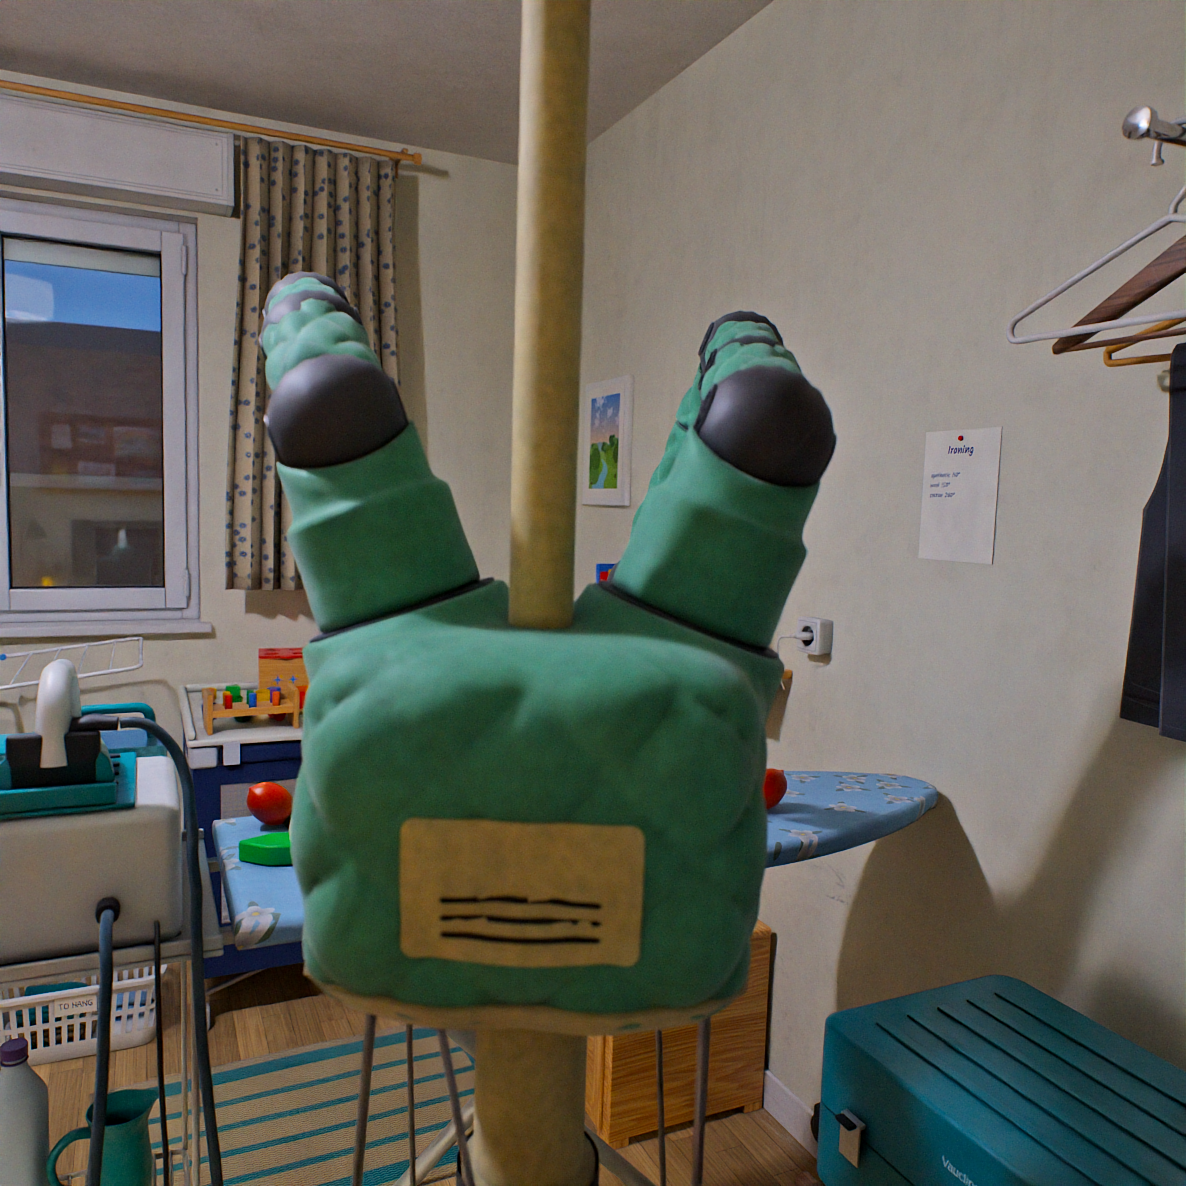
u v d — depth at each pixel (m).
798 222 2.090
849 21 1.933
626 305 2.832
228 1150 2.023
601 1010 0.658
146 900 1.053
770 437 0.756
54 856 1.011
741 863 0.662
